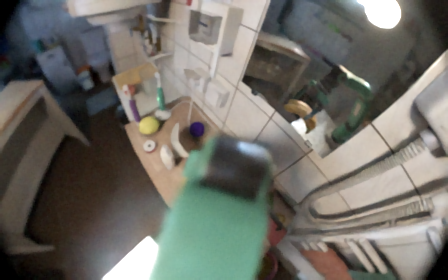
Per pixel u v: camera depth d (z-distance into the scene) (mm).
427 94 86
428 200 96
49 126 829
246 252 72
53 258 555
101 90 1691
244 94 473
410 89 119
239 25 335
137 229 985
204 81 544
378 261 186
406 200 168
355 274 252
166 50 726
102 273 677
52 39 916
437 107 66
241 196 99
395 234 154
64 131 1009
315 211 448
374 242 262
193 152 222
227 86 513
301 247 632
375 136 208
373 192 244
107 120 1465
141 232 981
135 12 393
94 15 297
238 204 92
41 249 471
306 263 496
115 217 980
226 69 471
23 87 451
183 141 616
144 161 531
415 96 115
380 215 186
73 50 1326
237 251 72
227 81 499
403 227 142
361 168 259
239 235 77
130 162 1286
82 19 1115
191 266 63
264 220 87
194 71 539
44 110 722
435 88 72
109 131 1399
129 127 594
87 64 1633
